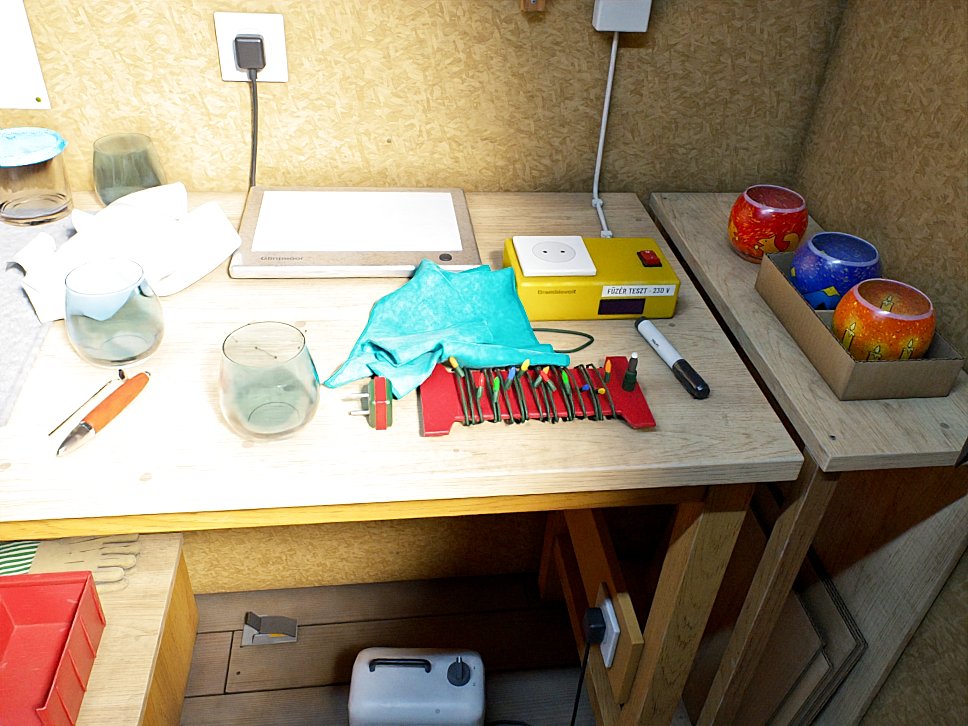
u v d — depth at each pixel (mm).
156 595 1381
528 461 733
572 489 742
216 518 753
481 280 899
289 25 1030
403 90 1098
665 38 1103
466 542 1664
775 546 876
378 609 1657
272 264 945
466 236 1036
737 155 1222
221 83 1062
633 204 1196
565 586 1506
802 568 1193
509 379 775
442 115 1126
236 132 1102
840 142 1126
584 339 899
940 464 793
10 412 738
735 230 1050
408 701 1262
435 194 1130
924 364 818
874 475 1045
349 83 1083
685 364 840
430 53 1074
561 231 1110
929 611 969
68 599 1292
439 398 773
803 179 1225
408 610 1660
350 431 751
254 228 1014
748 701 1274
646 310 930
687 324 937
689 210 1191
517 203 1174
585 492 798
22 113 1051
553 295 901
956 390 864
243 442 730
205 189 1144
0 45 998
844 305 850
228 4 1007
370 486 706
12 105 1042
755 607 927
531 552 1710
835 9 1110
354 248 988
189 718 1446
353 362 798
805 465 809
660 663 991
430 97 1109
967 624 906
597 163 1183
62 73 1029
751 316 960
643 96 1147
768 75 1153
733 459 752
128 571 1411
